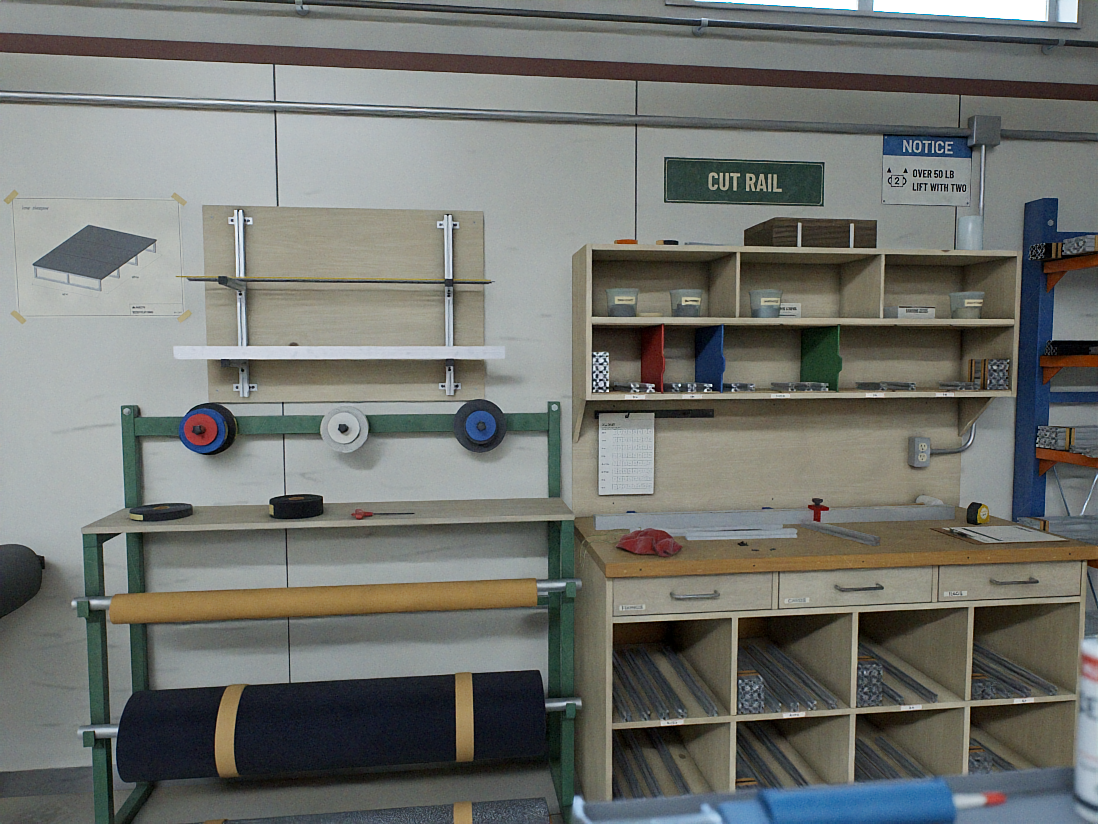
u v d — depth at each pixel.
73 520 2.593
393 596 2.311
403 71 2.628
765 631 2.919
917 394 2.634
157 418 2.545
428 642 2.773
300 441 2.669
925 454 2.901
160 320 2.584
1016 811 0.983
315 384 2.644
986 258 2.702
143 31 2.522
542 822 2.156
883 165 2.862
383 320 2.658
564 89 2.700
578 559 2.669
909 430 2.936
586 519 2.767
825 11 2.791
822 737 2.499
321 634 2.723
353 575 2.723
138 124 2.534
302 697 2.281
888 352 2.904
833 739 2.428
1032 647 2.595
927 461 2.905
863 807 0.915
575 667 2.758
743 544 2.367
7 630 2.590
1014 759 2.630
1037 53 2.918
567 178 2.723
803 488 2.898
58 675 2.621
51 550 2.591
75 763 2.648
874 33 2.757
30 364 2.543
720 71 2.765
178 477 2.626
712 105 2.770
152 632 2.650
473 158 2.677
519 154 2.696
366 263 2.638
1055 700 2.408
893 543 2.396
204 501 2.642
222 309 2.589
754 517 2.662
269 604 2.264
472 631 2.791
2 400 2.539
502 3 2.659
